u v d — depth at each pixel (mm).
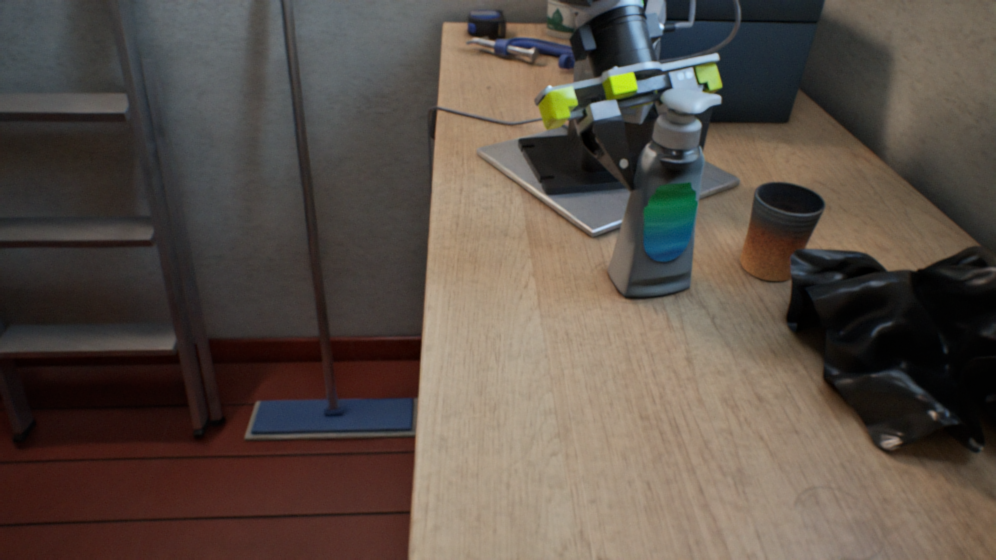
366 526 1383
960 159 710
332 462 1512
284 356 1757
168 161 1313
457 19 1275
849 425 462
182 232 1373
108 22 1240
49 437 1543
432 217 672
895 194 744
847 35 915
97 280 1591
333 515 1402
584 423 457
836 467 432
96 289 1607
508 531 388
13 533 1345
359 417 1592
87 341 1414
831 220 692
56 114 1207
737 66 847
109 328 1446
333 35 1279
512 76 1019
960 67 709
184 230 1377
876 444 445
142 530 1358
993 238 667
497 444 440
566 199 692
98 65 1286
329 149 1423
